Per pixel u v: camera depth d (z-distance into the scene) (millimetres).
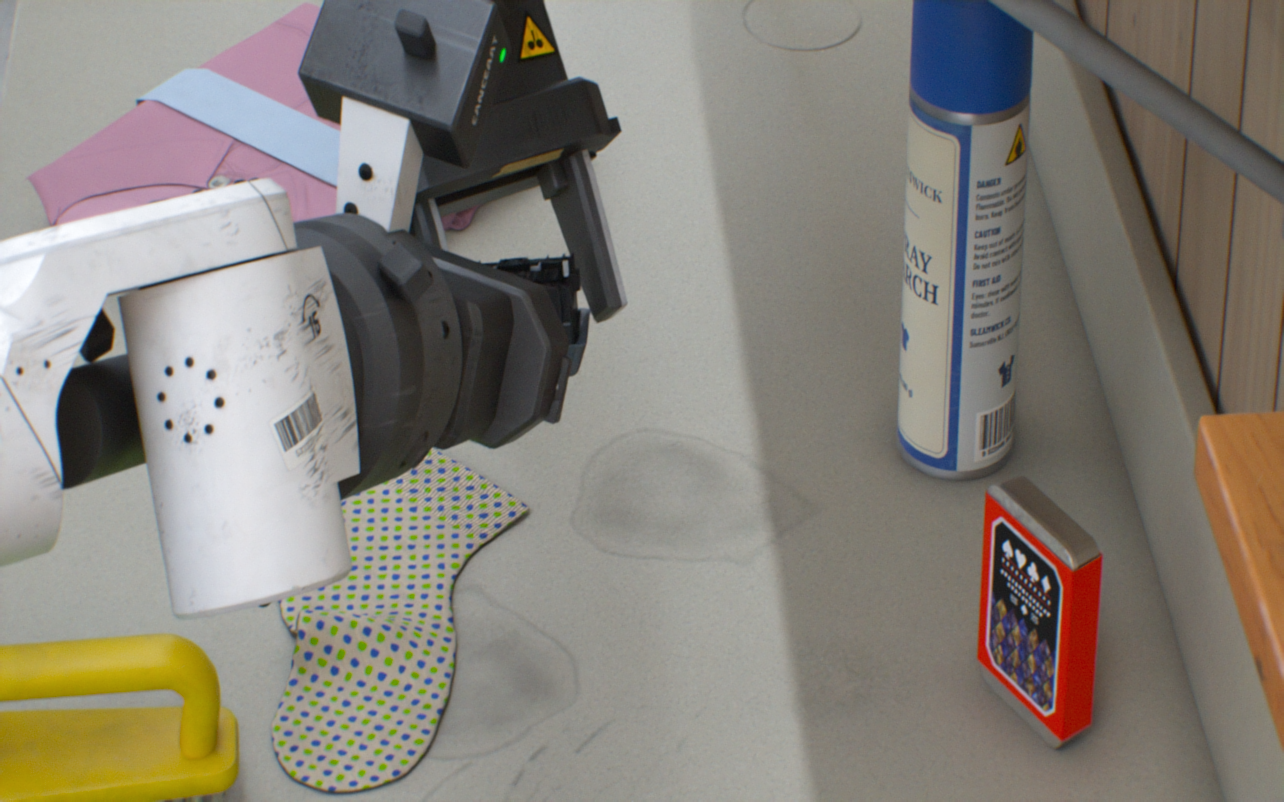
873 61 2155
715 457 1820
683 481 1803
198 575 1129
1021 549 1610
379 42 1233
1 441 1076
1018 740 1635
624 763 1625
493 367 1294
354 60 1232
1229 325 1652
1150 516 1746
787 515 1779
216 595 1126
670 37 2181
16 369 1080
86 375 1145
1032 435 1834
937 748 1632
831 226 2001
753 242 1988
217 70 2076
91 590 1733
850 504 1786
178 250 1112
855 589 1729
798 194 2029
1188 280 1741
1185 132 1378
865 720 1648
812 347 1902
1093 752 1628
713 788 1610
